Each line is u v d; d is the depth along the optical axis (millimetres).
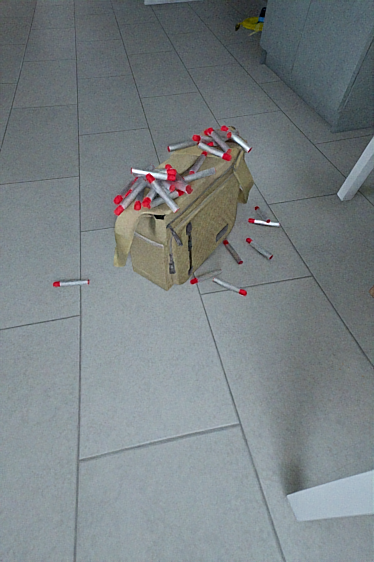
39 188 1073
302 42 1326
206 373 642
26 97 1541
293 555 477
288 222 930
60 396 622
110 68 1770
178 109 1436
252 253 854
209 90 1555
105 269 831
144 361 662
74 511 512
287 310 735
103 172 1128
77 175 1119
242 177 776
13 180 1105
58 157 1198
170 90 1569
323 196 1003
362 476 344
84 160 1182
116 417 594
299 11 1326
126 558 478
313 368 645
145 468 543
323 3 1189
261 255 849
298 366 648
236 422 584
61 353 680
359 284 778
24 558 483
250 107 1423
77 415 599
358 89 1131
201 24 2231
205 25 2213
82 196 1040
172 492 522
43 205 1013
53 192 1057
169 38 2069
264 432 573
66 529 500
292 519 500
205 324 715
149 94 1546
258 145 1216
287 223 928
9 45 2011
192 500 515
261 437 568
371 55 1055
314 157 1147
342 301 747
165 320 725
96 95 1551
